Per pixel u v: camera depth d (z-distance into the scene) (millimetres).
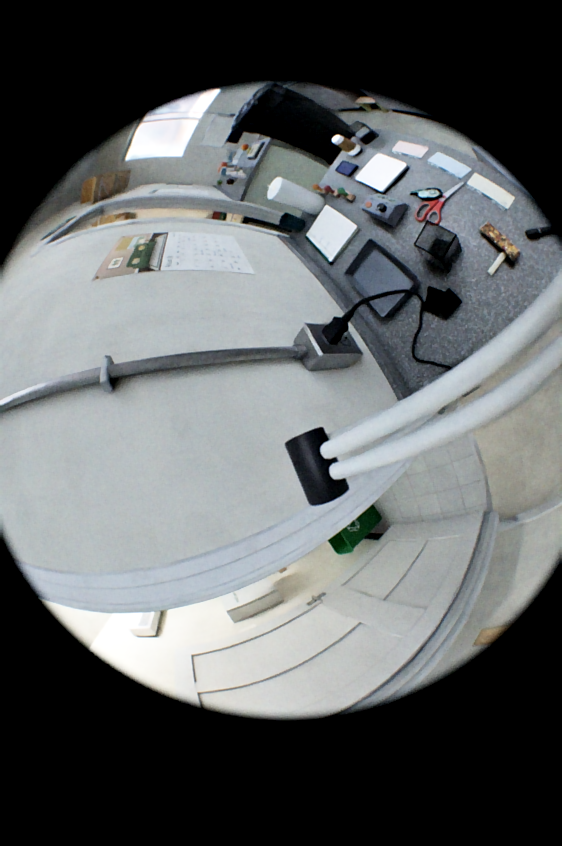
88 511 102
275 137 563
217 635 581
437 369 363
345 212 432
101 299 204
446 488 969
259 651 383
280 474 222
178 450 184
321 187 438
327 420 294
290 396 284
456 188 124
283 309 386
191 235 412
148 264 284
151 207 677
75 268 187
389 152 180
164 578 103
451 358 327
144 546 119
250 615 827
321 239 538
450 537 726
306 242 620
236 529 171
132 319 222
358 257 436
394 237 347
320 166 795
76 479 108
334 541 1451
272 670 230
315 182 960
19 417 70
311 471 95
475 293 235
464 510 823
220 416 224
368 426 71
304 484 98
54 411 116
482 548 443
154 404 192
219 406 229
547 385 333
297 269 543
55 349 135
